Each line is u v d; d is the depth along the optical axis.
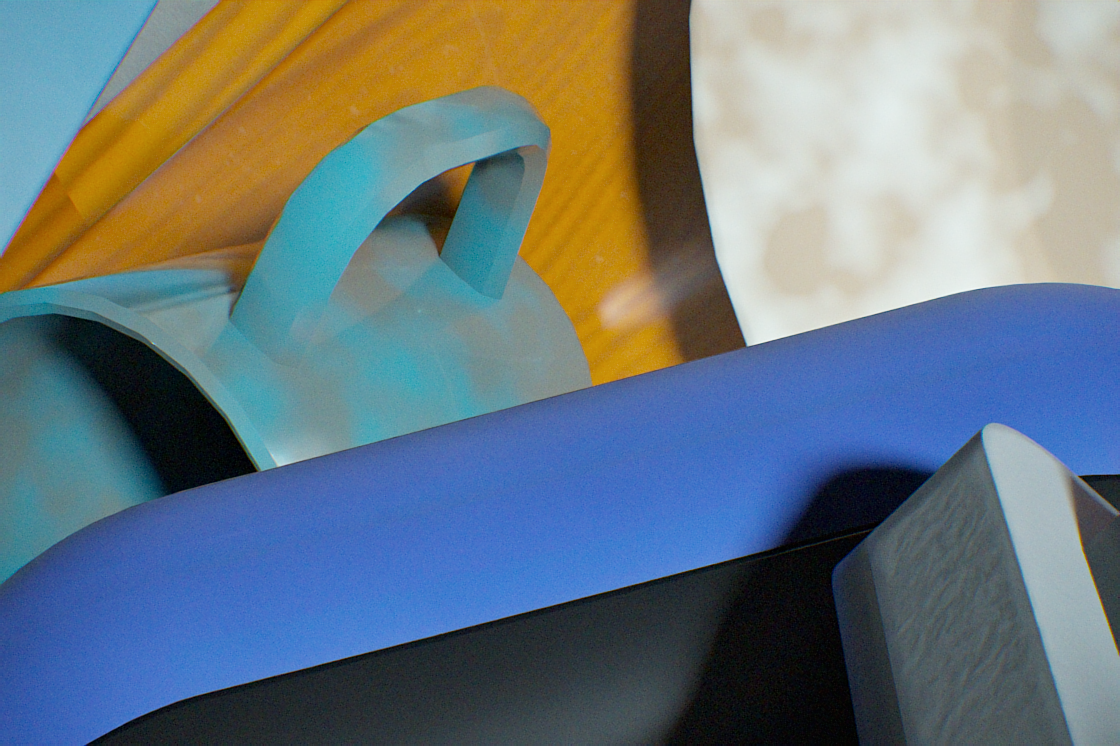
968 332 0.097
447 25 0.441
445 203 0.451
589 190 0.434
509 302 0.427
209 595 0.094
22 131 0.500
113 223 0.492
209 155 0.475
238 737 0.091
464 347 0.410
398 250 0.421
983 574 0.075
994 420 0.093
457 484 0.096
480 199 0.410
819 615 0.090
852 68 0.388
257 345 0.373
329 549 0.094
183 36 0.502
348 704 0.091
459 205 0.415
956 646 0.074
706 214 0.424
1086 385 0.094
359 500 0.096
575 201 0.437
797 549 0.091
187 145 0.478
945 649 0.074
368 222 0.362
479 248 0.416
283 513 0.097
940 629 0.075
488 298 0.423
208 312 0.375
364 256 0.414
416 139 0.366
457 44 0.441
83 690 0.092
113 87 1.198
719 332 0.429
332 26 0.453
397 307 0.404
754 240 0.398
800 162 0.394
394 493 0.096
